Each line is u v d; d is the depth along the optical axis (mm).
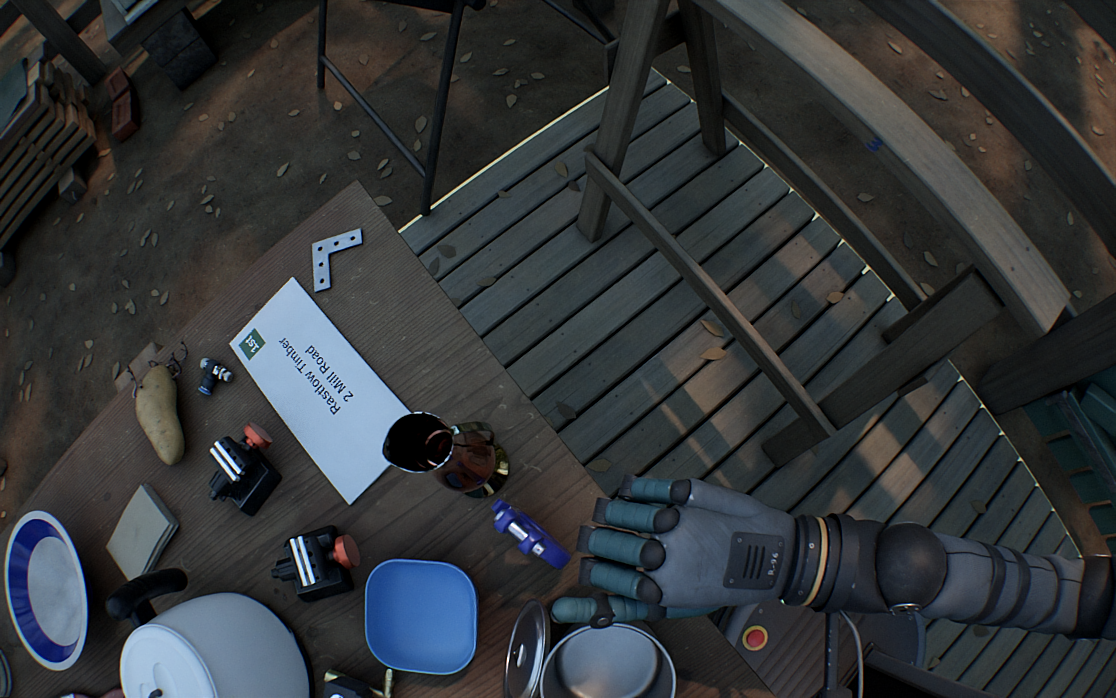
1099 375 840
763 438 1272
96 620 525
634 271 1415
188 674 369
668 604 321
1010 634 1043
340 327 596
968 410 1226
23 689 499
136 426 591
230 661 402
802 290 1360
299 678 467
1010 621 319
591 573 348
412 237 1505
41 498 579
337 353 584
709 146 1478
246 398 585
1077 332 831
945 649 1066
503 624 497
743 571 323
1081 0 499
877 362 847
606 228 1455
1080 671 961
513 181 1524
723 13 739
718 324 1357
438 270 1468
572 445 1313
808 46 690
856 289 1346
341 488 543
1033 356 992
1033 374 1007
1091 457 916
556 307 1410
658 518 329
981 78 802
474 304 1432
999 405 1176
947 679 625
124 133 1778
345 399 569
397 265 609
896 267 1073
